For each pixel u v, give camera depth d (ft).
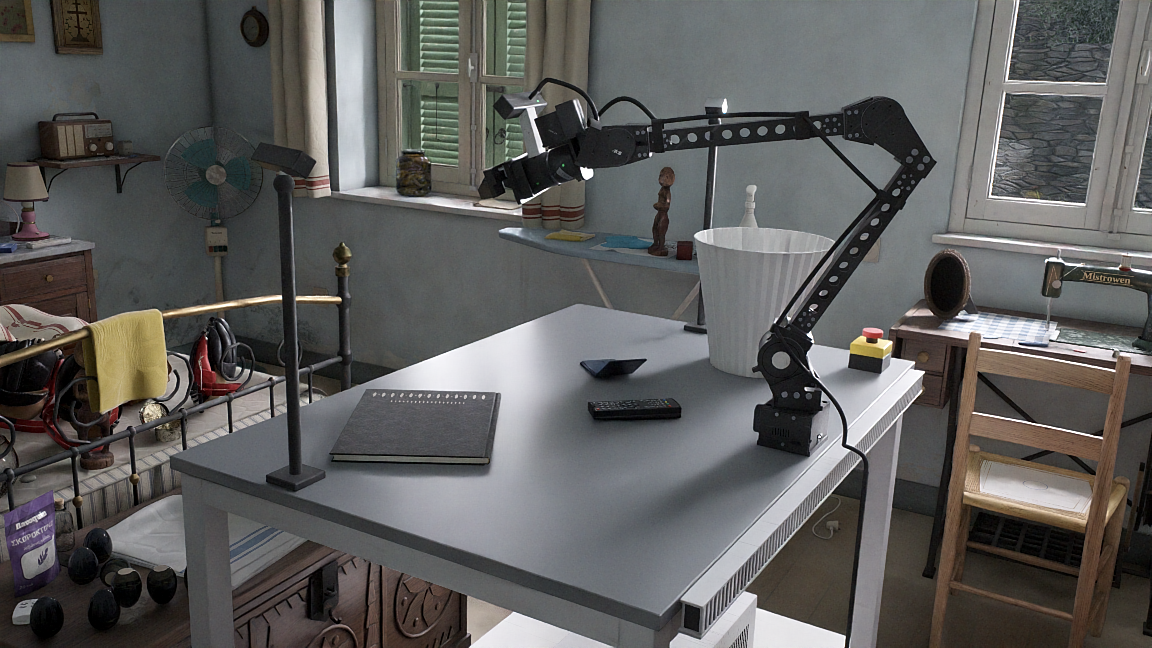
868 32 11.028
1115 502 8.732
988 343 9.626
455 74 14.716
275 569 6.436
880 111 5.025
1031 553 10.314
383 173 15.674
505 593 4.286
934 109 10.875
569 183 12.635
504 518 4.615
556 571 4.167
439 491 4.870
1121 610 9.958
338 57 14.575
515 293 13.911
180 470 5.164
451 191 15.141
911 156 5.056
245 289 16.364
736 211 12.156
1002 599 8.738
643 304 13.011
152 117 14.971
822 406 5.468
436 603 8.127
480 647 7.564
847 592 10.071
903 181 5.174
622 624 4.012
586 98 5.420
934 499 11.731
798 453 5.461
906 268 11.357
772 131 5.207
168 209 15.451
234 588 6.193
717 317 6.729
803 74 11.447
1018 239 10.881
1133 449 10.664
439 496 4.816
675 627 4.123
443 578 4.449
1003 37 10.605
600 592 4.019
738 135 5.237
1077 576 9.898
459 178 15.024
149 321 7.402
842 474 5.553
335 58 14.527
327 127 14.768
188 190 14.622
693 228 12.464
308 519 4.809
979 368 8.381
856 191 11.439
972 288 11.072
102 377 7.124
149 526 6.878
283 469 4.964
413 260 14.629
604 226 13.042
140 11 14.550
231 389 8.796
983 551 10.279
